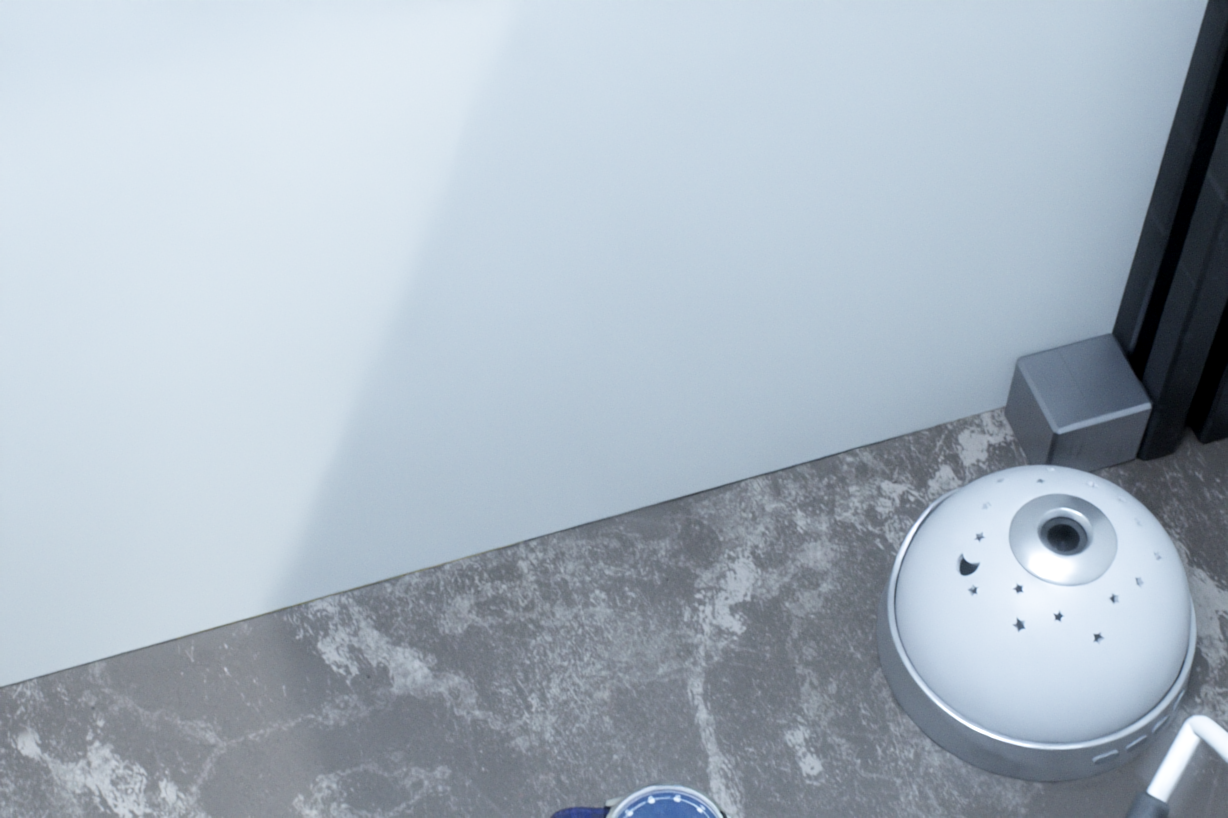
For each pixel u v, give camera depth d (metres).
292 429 0.849
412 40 0.722
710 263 0.853
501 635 0.929
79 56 0.685
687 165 0.808
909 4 0.781
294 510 0.887
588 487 0.938
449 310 0.826
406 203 0.777
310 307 0.801
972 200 0.874
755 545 0.953
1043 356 0.961
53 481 0.828
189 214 0.749
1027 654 0.866
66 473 0.827
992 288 0.922
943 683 0.889
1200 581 0.948
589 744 0.905
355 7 0.704
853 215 0.858
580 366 0.875
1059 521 0.879
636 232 0.826
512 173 0.782
